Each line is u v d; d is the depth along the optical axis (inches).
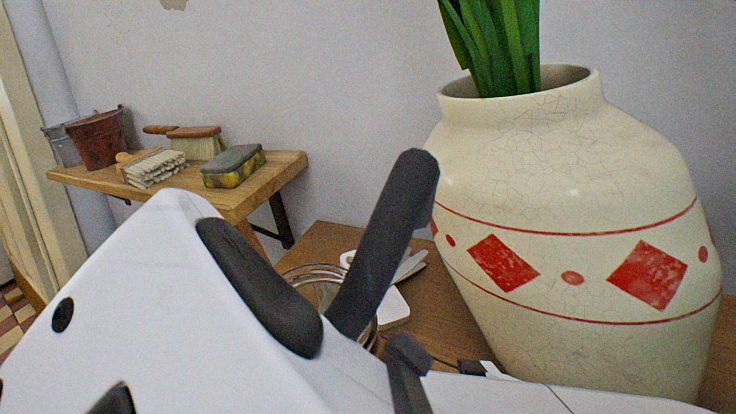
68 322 2.52
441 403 4.23
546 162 7.52
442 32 14.81
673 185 6.85
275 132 23.16
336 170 20.48
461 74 14.71
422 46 15.50
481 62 9.30
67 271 44.23
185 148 27.74
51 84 46.87
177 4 27.00
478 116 8.63
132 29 32.77
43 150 44.48
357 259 2.35
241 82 24.23
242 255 2.72
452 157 9.09
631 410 4.01
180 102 30.22
